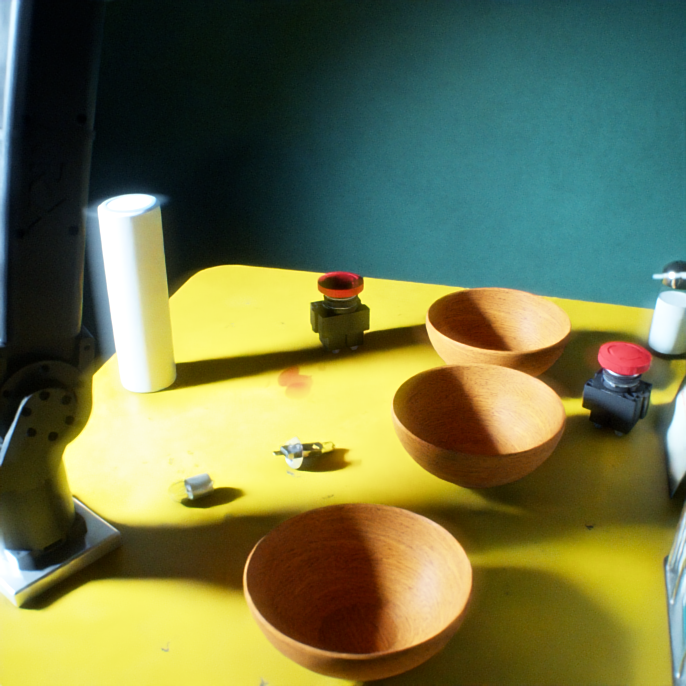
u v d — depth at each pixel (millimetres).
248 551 545
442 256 1228
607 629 477
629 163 1108
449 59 1094
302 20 1108
